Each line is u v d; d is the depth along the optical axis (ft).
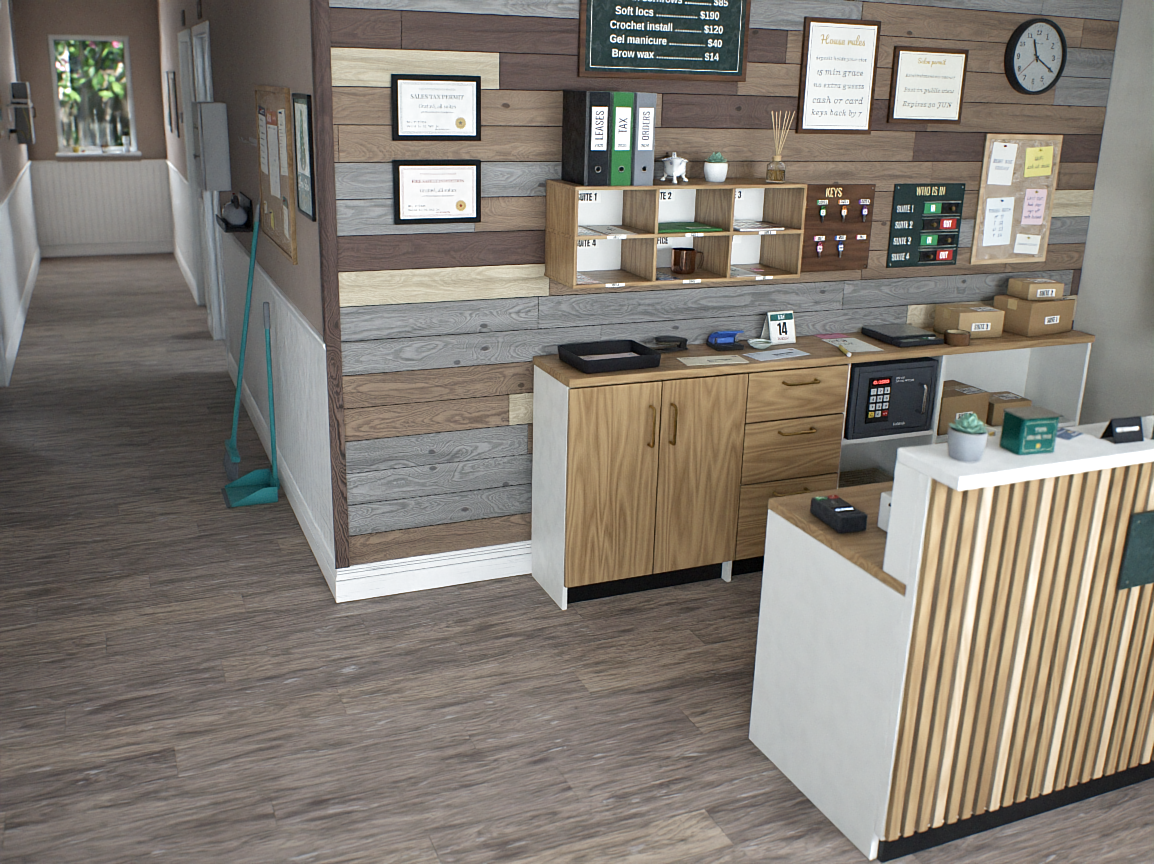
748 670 11.799
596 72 12.395
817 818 9.421
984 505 8.028
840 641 9.019
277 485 16.326
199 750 10.120
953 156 14.749
